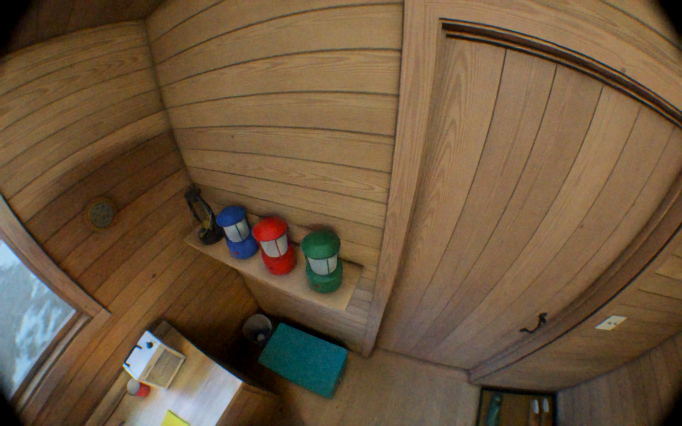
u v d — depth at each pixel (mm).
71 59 268
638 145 245
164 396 606
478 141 472
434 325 1076
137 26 419
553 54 252
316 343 1315
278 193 726
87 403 375
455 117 462
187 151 790
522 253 601
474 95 411
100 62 365
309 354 1255
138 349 588
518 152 440
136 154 622
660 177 230
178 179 844
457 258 730
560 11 162
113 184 558
